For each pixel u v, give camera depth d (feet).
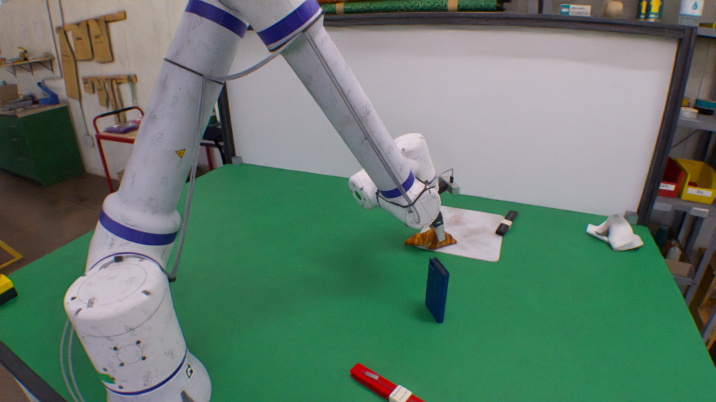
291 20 1.799
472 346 2.563
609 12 4.286
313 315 2.910
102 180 13.341
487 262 3.506
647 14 4.117
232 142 6.188
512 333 2.653
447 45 4.291
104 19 10.264
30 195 12.172
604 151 4.014
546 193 4.483
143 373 1.774
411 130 4.894
